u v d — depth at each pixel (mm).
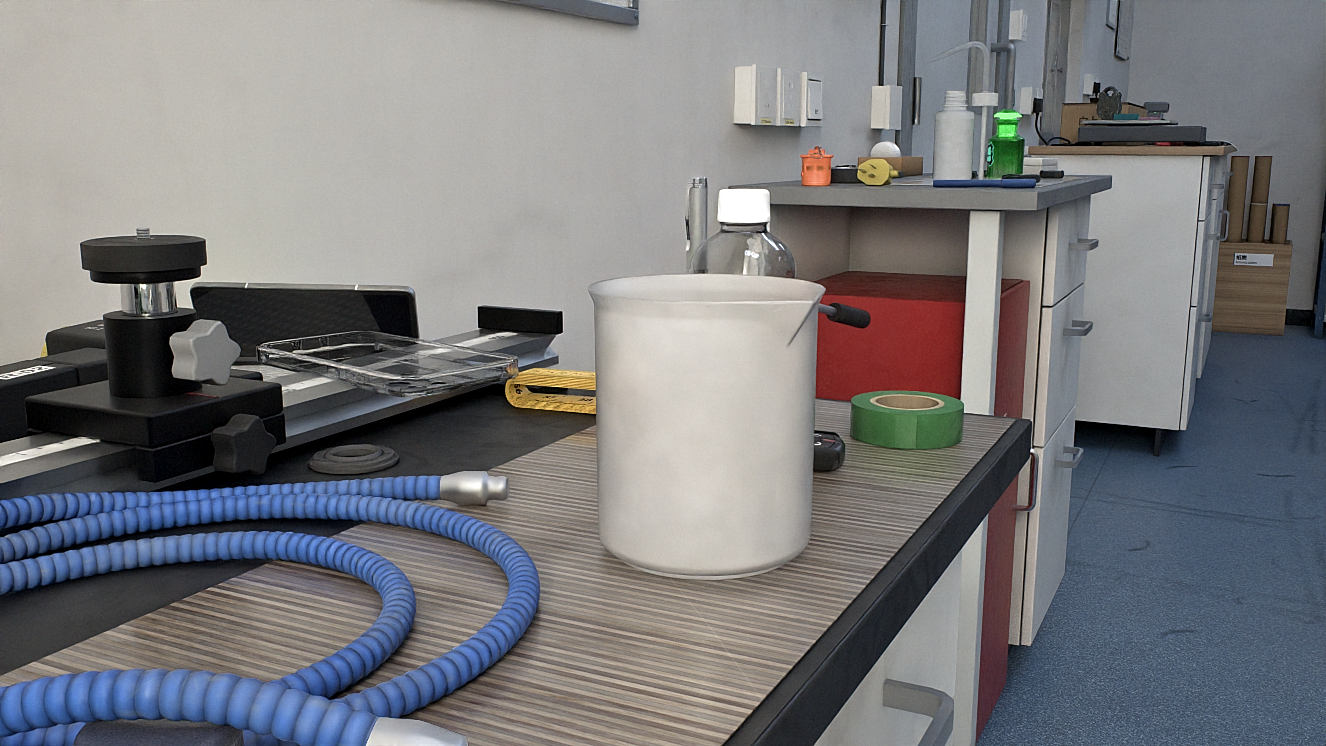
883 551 475
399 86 1072
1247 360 5313
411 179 1098
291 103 955
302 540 456
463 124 1162
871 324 1732
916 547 484
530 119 1267
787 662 374
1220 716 2020
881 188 1624
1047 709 2044
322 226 999
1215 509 3158
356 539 489
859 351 1748
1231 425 4094
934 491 557
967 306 1608
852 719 538
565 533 497
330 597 427
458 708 343
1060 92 4859
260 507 511
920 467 598
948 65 2871
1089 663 2225
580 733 329
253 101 919
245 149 916
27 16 747
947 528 520
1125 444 3836
